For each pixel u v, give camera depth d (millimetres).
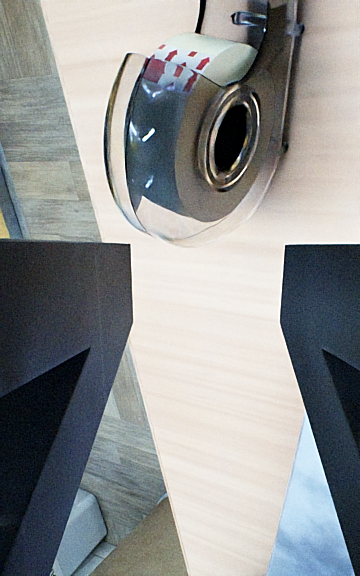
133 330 338
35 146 1480
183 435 356
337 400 55
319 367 61
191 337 315
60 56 278
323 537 300
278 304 275
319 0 206
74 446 56
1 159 1571
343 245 52
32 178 1539
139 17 247
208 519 381
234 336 298
